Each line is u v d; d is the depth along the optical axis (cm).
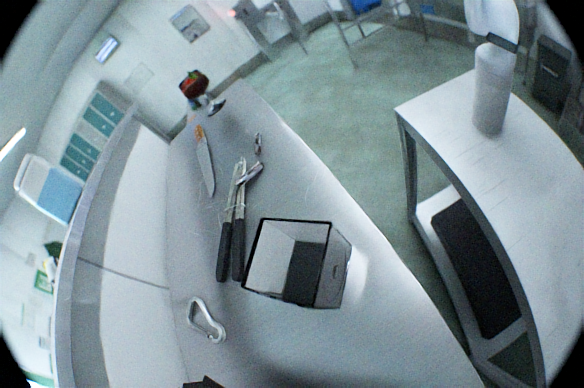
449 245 78.2
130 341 22.4
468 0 15.0
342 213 26.6
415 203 94.0
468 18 18.9
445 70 149.2
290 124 216.8
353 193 144.7
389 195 130.6
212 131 58.0
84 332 16.2
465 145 38.1
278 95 261.5
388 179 135.9
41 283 164.6
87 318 18.2
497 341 49.8
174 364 26.0
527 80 93.2
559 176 20.6
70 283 17.1
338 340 19.4
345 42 180.4
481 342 54.8
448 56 154.3
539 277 18.3
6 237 124.4
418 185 122.9
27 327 94.8
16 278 118.8
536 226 22.3
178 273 37.0
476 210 33.7
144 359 22.1
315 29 342.0
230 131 51.9
